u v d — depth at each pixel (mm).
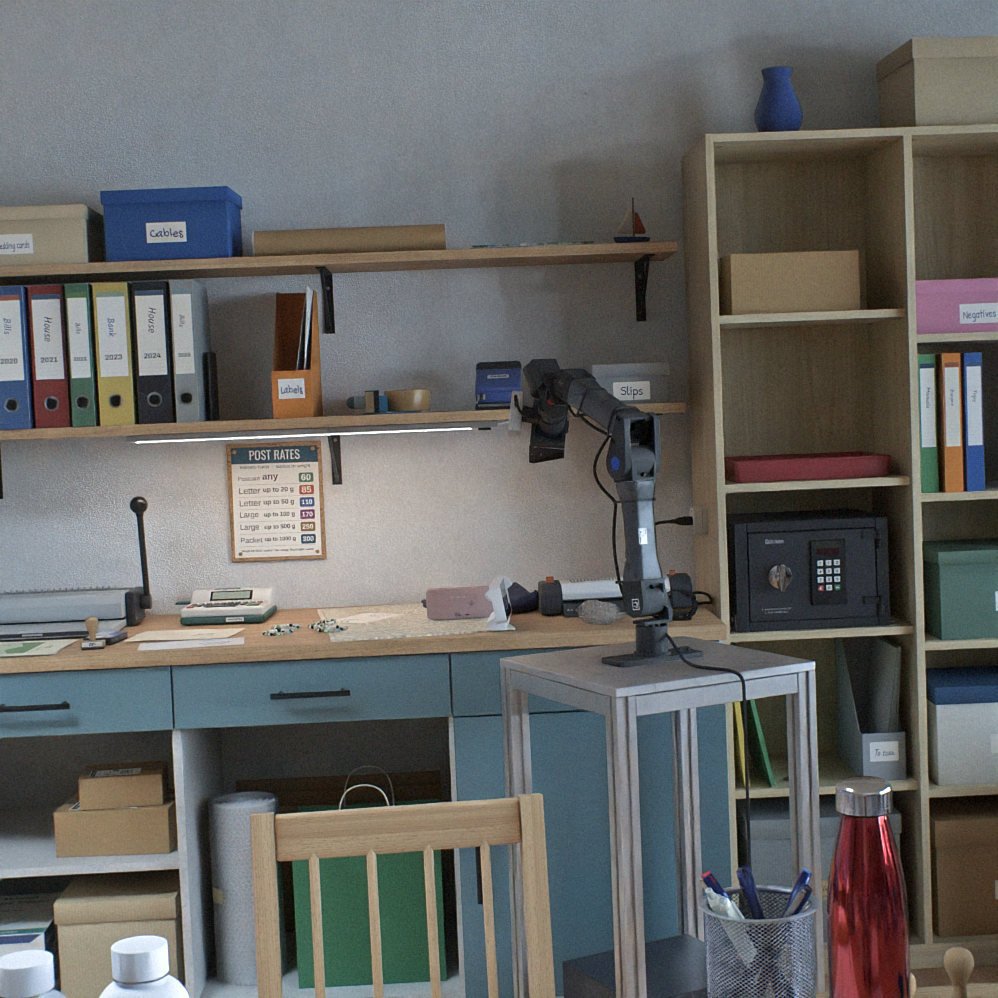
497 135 4027
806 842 3055
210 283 4020
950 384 3734
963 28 4058
